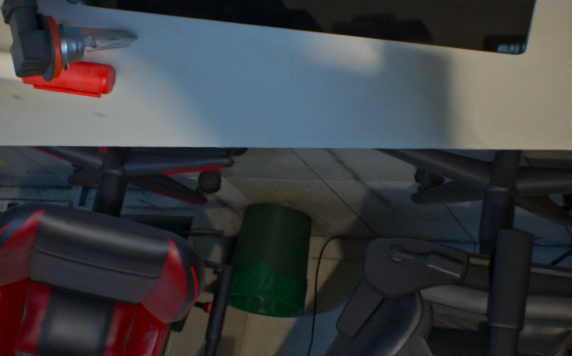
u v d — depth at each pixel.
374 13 0.478
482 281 2.287
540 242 3.314
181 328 3.083
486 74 0.531
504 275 2.176
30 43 0.525
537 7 0.466
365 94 0.577
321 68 0.557
